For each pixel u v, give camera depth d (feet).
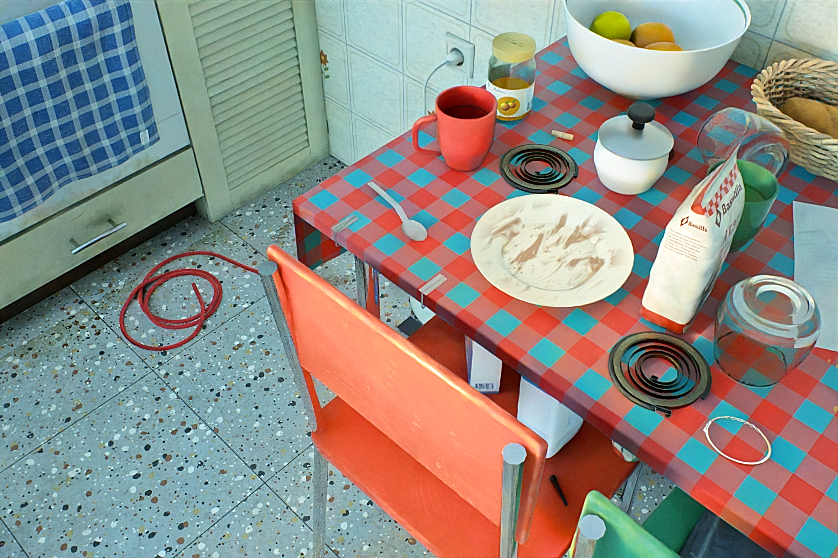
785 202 3.315
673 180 3.417
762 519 2.323
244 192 6.981
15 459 5.268
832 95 3.690
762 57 4.019
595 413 2.585
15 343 5.961
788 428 2.541
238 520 4.963
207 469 5.214
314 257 3.706
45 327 6.071
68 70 4.956
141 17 5.402
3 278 5.642
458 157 3.360
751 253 3.102
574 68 4.047
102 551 4.823
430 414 2.642
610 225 3.130
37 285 5.884
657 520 3.379
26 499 5.065
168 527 4.931
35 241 5.680
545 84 3.944
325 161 7.506
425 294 2.947
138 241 6.677
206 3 5.739
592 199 3.330
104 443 5.353
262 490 5.108
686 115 3.756
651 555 2.073
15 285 5.745
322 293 2.721
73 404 5.575
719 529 3.344
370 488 3.486
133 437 5.386
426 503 3.435
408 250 3.116
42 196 5.263
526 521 2.585
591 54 3.597
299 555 4.804
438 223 3.226
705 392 2.619
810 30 3.780
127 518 4.973
